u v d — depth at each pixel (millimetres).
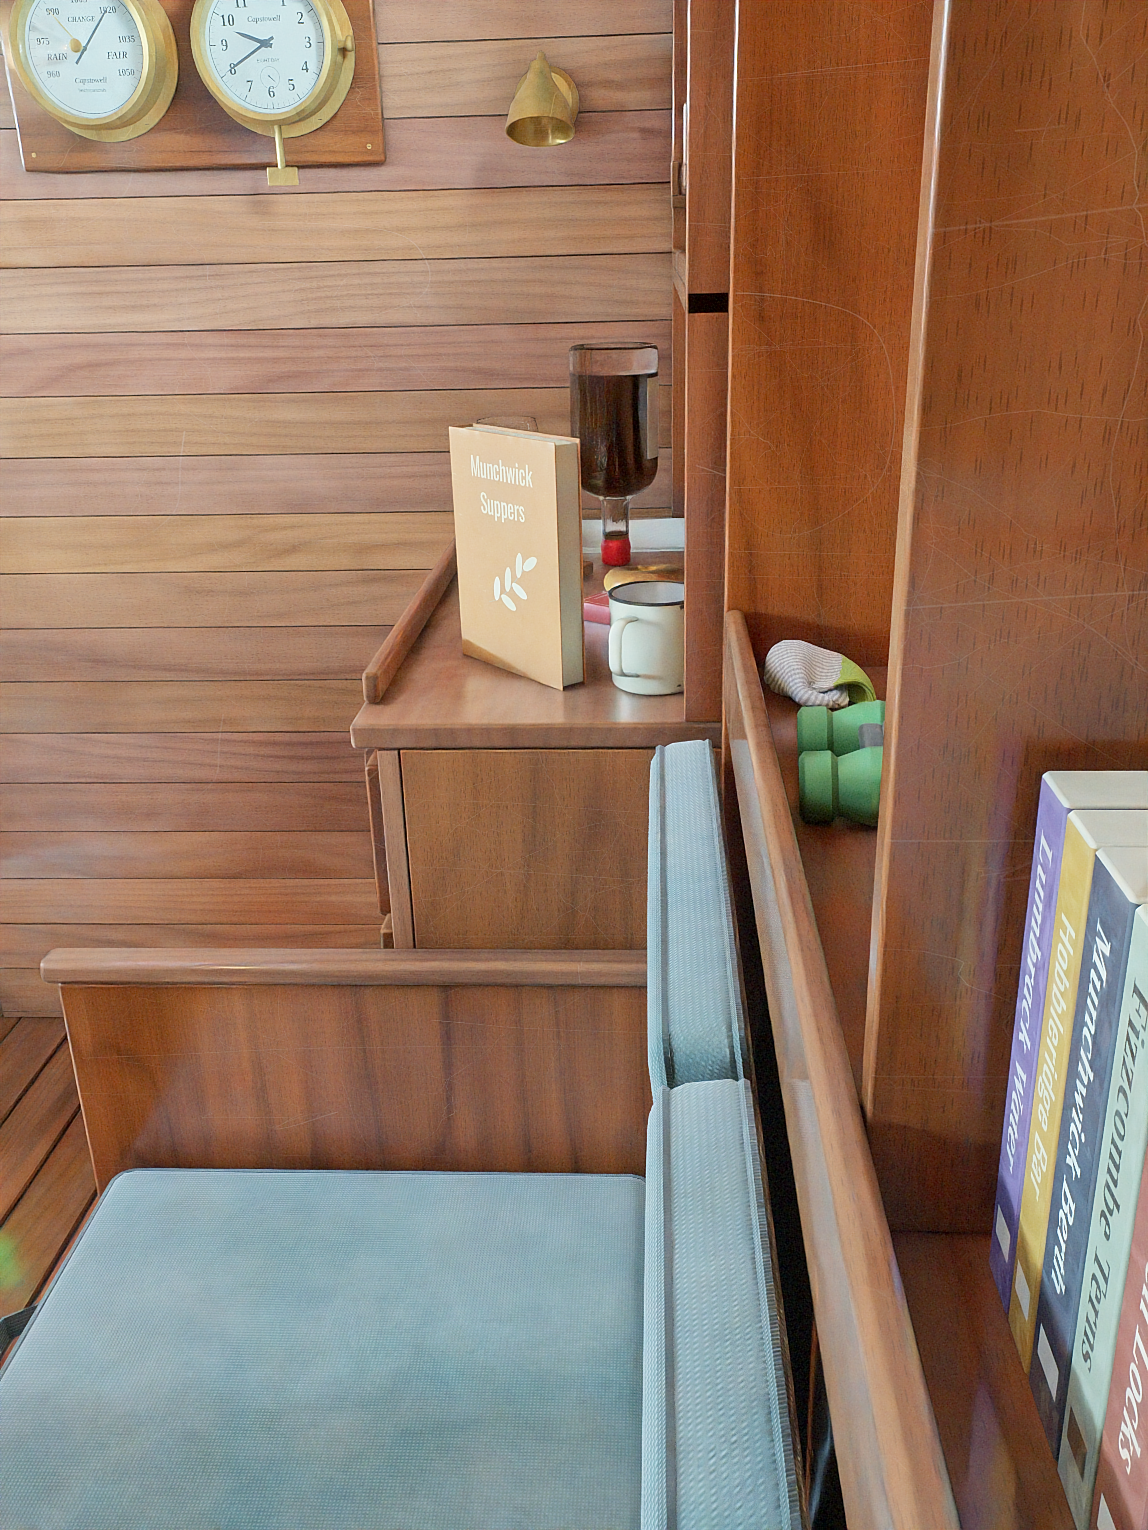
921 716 397
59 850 2236
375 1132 1280
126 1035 1254
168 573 2044
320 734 2129
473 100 1775
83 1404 1034
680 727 1133
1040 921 388
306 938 2273
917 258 361
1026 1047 404
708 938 780
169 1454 988
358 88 1760
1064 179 341
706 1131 614
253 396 1936
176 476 1987
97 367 1933
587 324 1872
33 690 2129
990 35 330
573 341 1882
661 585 1240
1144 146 337
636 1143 1267
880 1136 454
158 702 2125
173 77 1764
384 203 1829
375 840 1224
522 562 1216
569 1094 1251
